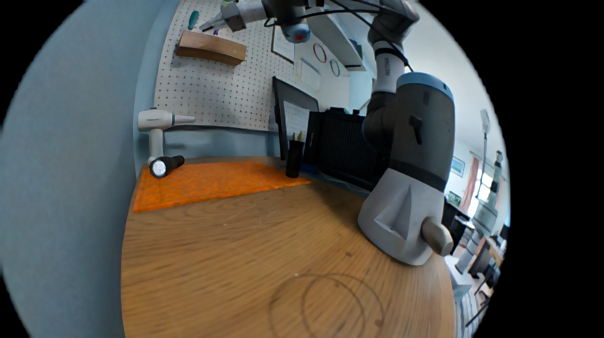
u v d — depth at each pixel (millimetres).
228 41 304
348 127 350
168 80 326
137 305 54
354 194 283
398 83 79
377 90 149
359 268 95
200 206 171
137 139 370
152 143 338
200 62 348
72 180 57
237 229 137
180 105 407
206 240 118
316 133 425
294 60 528
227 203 185
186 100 392
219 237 124
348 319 57
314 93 695
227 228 137
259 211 174
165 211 151
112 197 157
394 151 114
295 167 307
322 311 65
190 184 225
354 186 346
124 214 212
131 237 103
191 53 297
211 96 432
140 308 53
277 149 735
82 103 51
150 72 290
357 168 345
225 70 408
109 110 124
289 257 108
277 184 265
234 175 293
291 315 64
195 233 124
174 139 447
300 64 555
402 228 98
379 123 153
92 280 59
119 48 75
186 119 366
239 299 73
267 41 414
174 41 256
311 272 94
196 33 240
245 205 185
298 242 126
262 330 56
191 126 462
